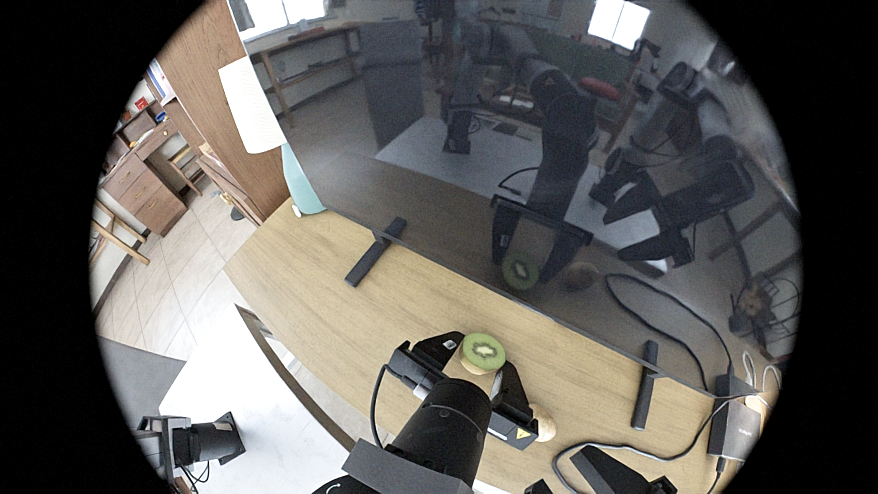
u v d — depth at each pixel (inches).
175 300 31.80
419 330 11.37
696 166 2.22
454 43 2.87
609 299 6.11
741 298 2.85
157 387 15.74
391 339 11.07
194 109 8.67
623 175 3.27
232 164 14.18
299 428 10.75
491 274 8.86
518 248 6.71
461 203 6.43
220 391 10.99
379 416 9.05
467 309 12.02
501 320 11.71
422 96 4.10
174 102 15.00
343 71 4.21
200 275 35.70
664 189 2.90
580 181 3.92
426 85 3.83
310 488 8.70
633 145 2.75
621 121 2.59
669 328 5.30
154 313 29.20
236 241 40.82
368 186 8.21
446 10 2.38
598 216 4.28
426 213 7.77
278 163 18.77
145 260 35.07
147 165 29.32
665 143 2.36
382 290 12.47
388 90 4.29
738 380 4.33
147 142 25.69
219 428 8.52
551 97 2.95
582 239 5.04
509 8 2.03
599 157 3.31
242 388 11.48
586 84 2.47
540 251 6.27
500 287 9.34
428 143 5.17
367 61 3.77
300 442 10.27
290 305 11.73
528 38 2.32
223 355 12.49
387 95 4.42
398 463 2.72
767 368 2.91
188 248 39.68
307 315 11.48
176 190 48.60
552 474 7.48
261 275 12.68
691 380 6.49
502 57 2.77
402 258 13.59
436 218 7.71
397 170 6.61
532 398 9.58
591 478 4.58
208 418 9.64
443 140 4.88
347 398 9.38
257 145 8.93
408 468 2.65
